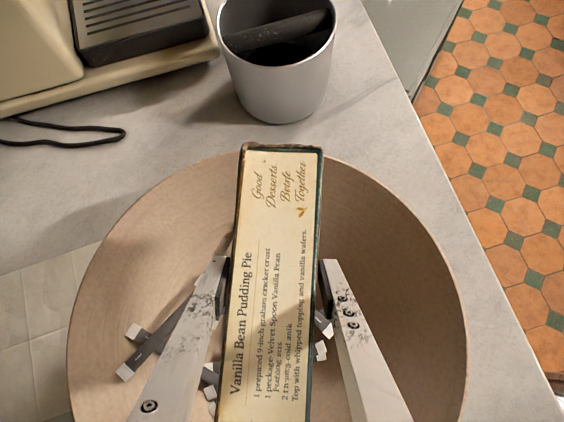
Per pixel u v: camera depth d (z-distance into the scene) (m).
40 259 0.446
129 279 0.326
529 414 0.365
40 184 0.479
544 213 1.345
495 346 0.387
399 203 0.311
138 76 0.499
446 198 0.441
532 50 1.573
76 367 0.286
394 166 0.458
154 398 0.086
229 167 0.339
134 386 0.306
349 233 0.343
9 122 0.513
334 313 0.129
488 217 1.352
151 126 0.497
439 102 1.518
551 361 1.189
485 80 1.539
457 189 1.393
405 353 0.304
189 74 0.521
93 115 0.508
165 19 0.467
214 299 0.131
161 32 0.465
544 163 1.407
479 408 0.369
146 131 0.495
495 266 1.295
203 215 0.351
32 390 0.399
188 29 0.473
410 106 0.484
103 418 0.281
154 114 0.503
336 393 0.327
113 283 0.318
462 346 0.273
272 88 0.412
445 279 0.291
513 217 1.347
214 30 0.544
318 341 0.365
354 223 0.338
